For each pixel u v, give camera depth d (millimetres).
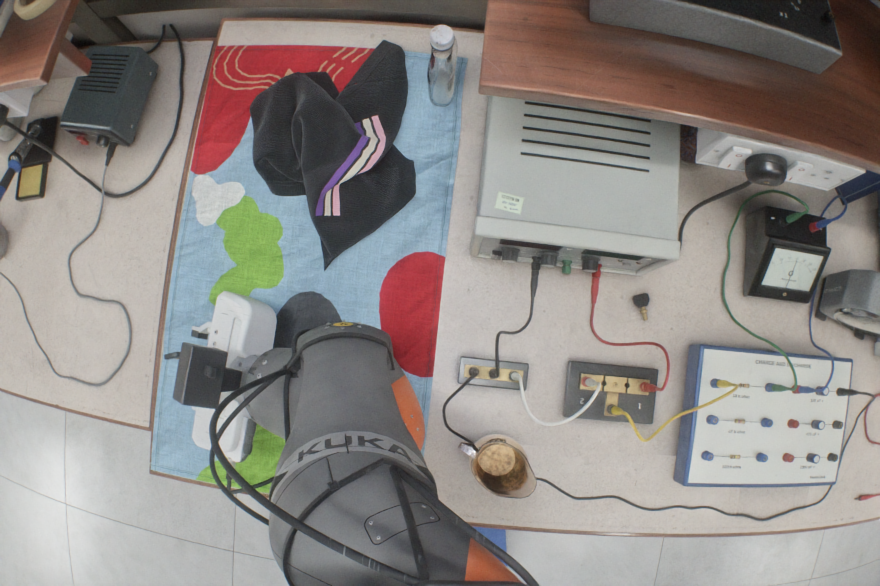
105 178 941
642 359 839
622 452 828
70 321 920
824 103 512
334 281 850
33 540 1638
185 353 660
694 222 856
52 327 919
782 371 785
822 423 755
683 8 460
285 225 857
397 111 856
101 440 1671
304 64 880
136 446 1670
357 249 854
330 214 843
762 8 455
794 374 701
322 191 819
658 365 838
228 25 889
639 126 706
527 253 799
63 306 922
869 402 747
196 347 655
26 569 1625
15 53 526
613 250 692
